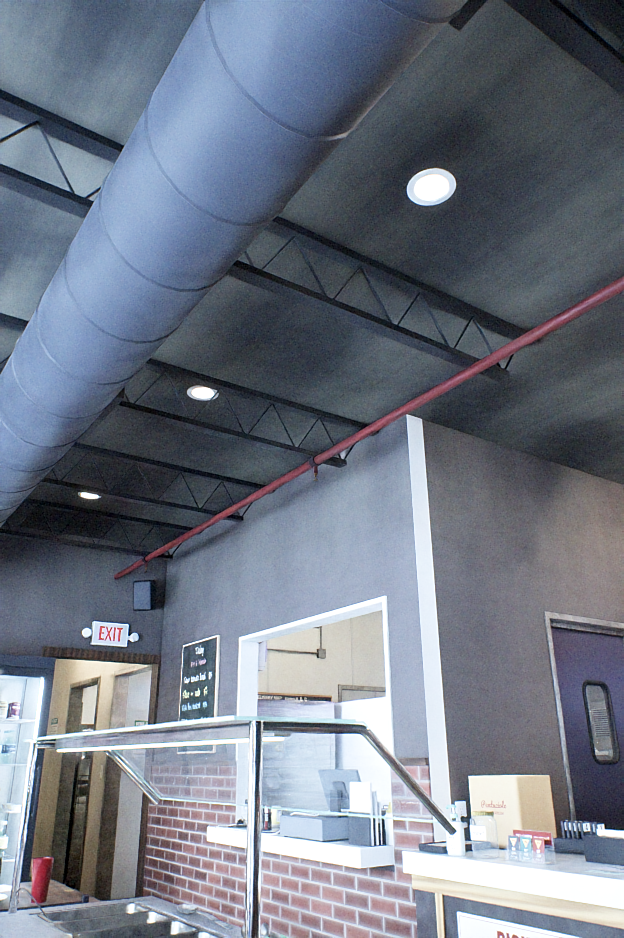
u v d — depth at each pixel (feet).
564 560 14.838
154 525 19.344
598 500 16.301
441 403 13.140
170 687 19.739
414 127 7.401
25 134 7.433
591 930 7.896
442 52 6.614
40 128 7.142
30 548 19.659
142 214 5.455
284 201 5.373
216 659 17.685
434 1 3.834
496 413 13.538
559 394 12.855
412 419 13.575
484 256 9.313
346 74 4.192
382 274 9.460
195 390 12.570
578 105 7.163
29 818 15.368
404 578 12.583
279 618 15.762
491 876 9.001
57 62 6.669
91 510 18.405
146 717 23.530
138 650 20.442
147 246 5.658
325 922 12.321
